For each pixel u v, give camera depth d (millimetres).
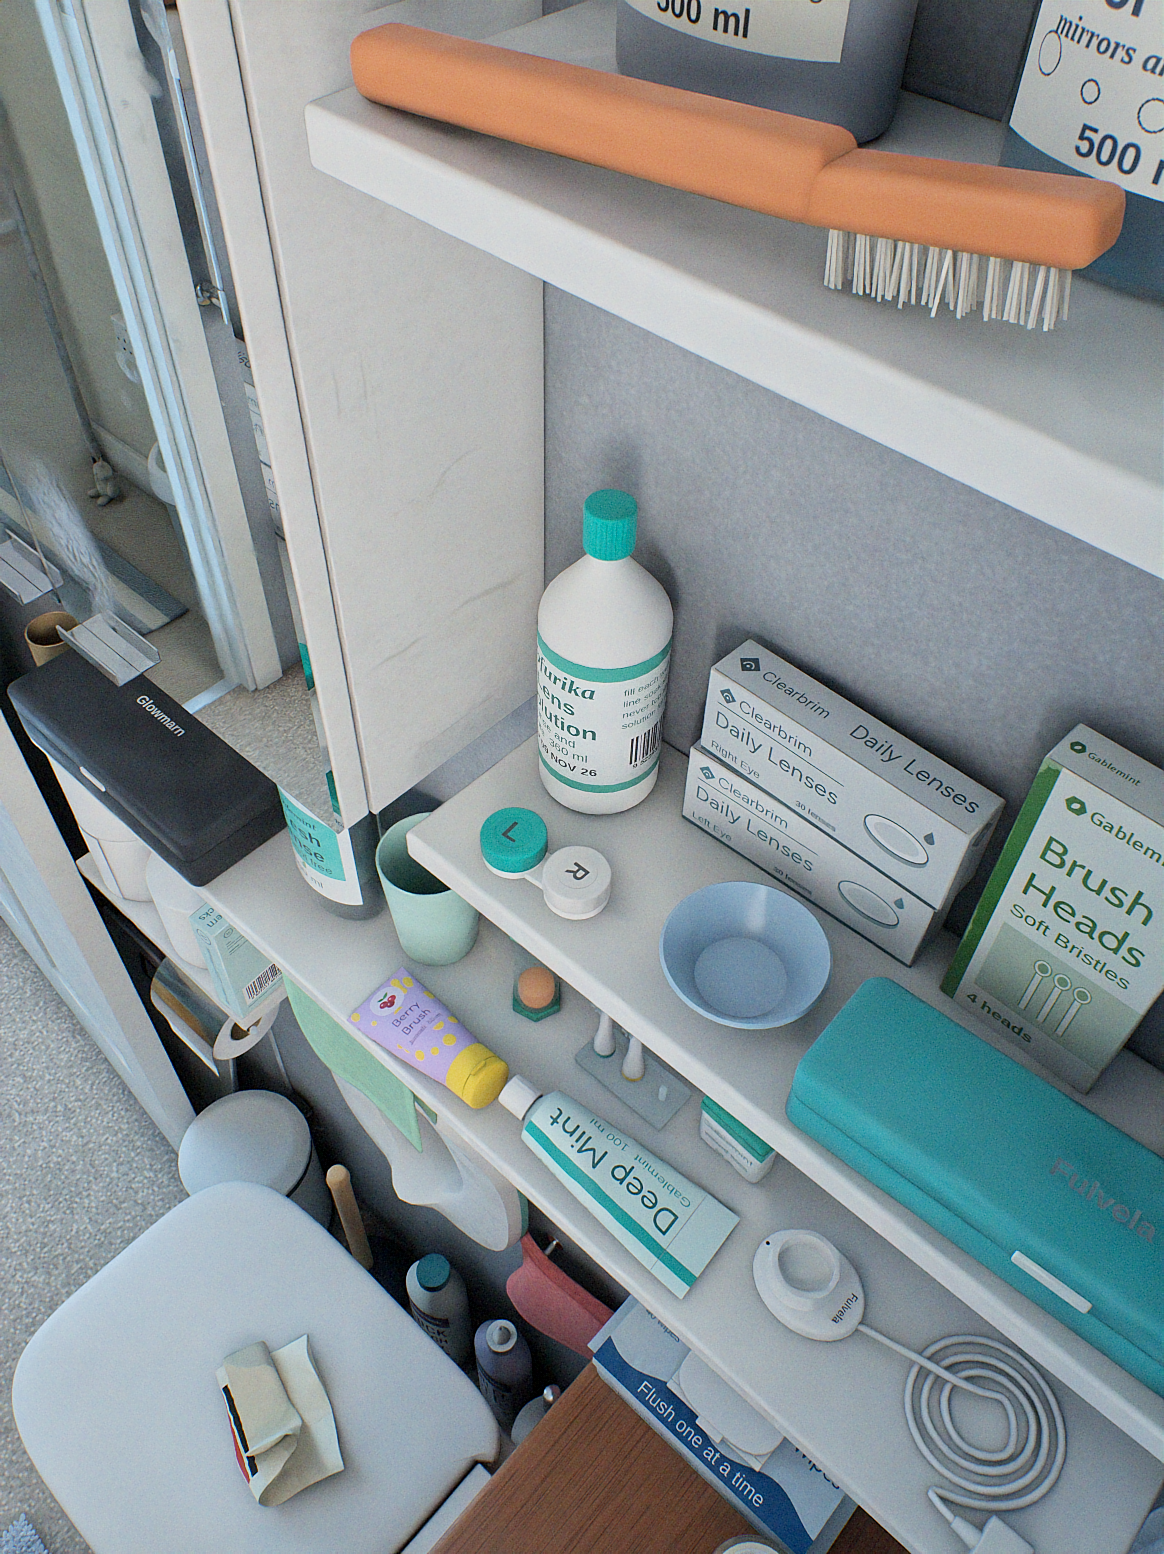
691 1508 946
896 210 251
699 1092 812
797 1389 697
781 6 301
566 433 543
